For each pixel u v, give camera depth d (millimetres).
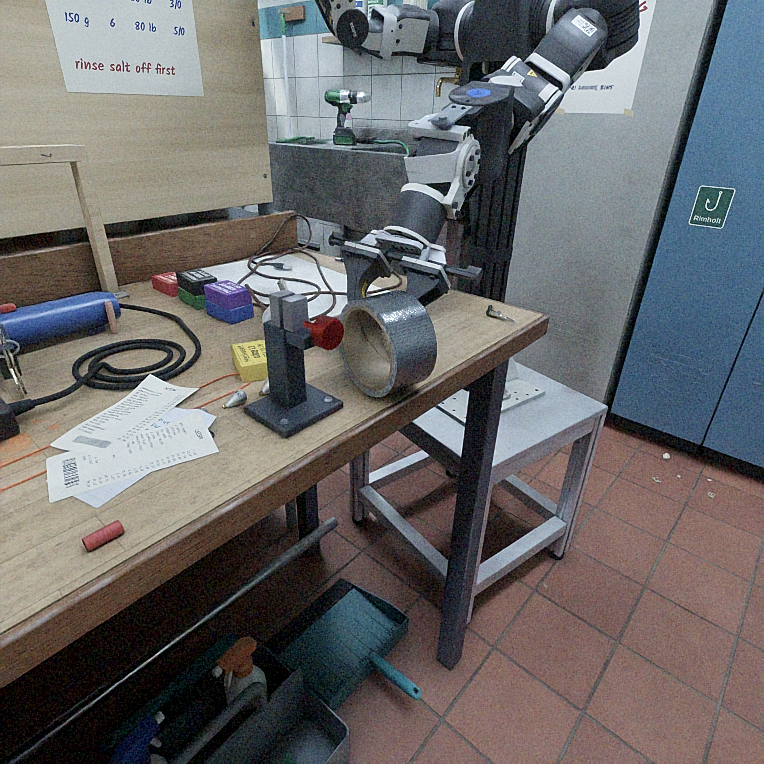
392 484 1576
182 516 338
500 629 1141
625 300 1657
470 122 534
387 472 1411
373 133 2631
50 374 511
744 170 1339
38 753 907
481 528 893
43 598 281
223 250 876
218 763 789
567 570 1292
